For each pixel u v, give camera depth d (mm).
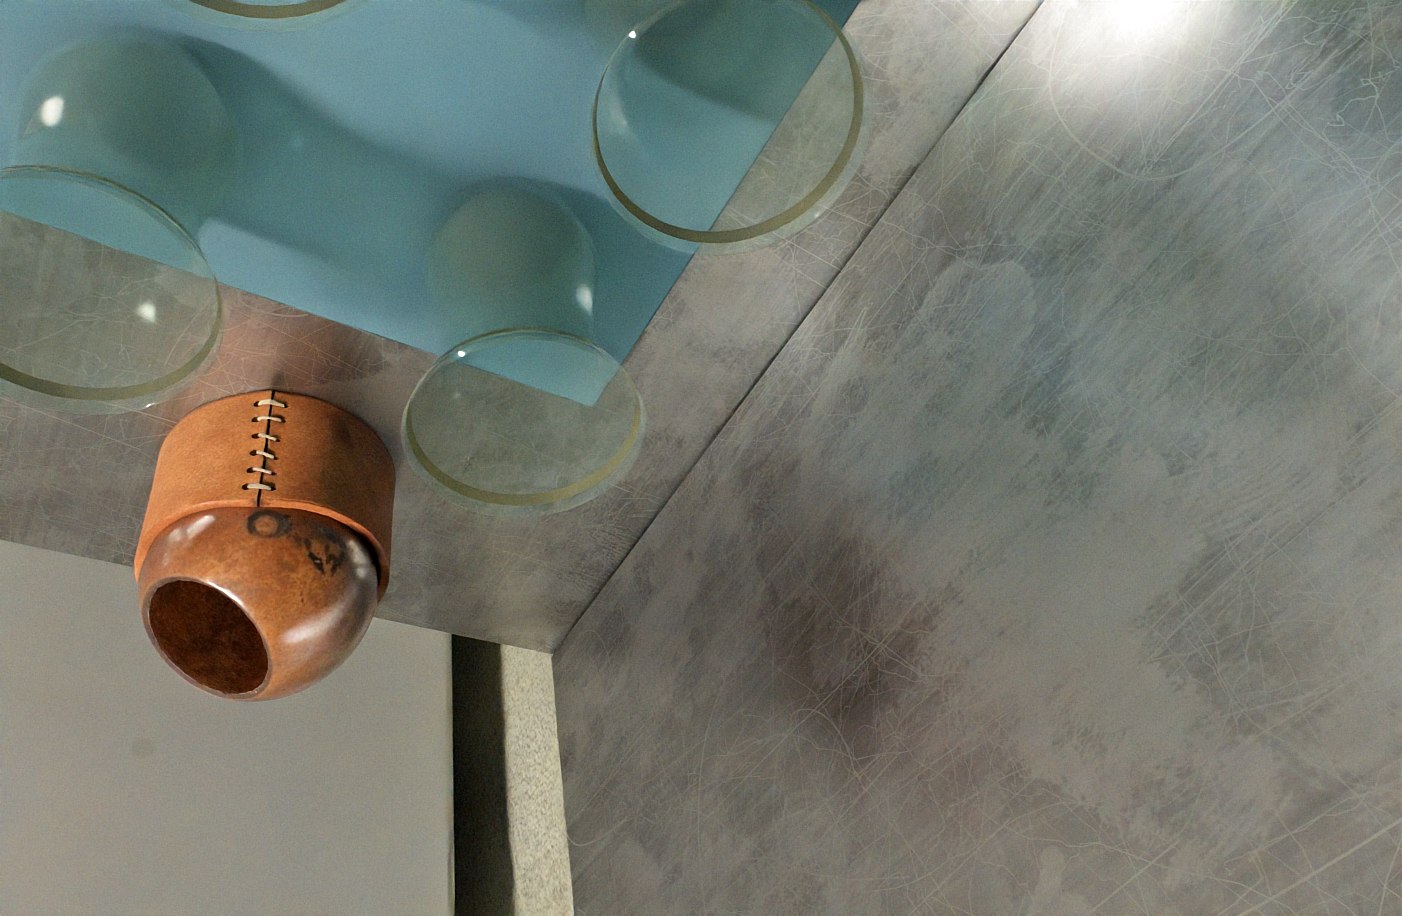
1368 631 196
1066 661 250
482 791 539
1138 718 230
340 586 341
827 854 300
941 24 327
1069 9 315
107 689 432
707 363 397
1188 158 262
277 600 327
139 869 393
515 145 323
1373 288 213
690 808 364
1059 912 233
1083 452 264
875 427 337
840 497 342
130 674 442
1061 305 284
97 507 389
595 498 433
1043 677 255
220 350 355
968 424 301
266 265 334
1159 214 265
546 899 451
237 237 326
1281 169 239
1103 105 292
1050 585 261
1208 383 239
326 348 362
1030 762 251
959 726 273
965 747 269
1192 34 272
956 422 306
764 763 336
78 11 276
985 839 256
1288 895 195
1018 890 244
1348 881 187
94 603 455
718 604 385
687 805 366
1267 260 235
